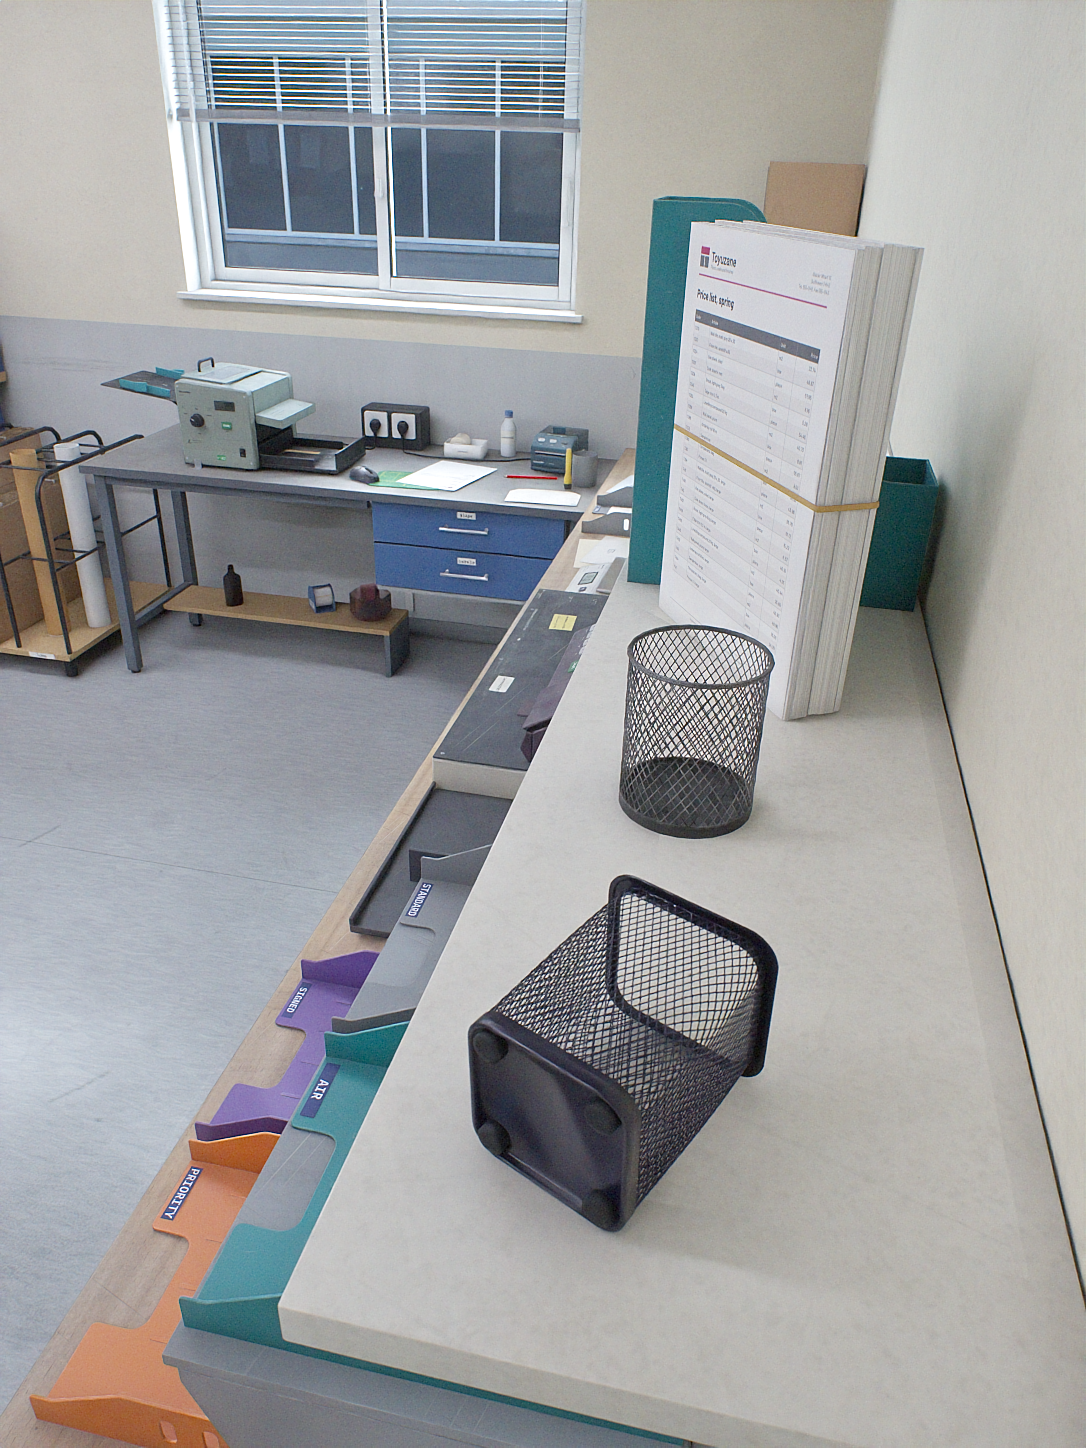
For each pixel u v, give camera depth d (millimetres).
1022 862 517
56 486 3945
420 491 3273
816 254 621
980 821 614
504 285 3608
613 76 3161
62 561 3657
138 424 4033
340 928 1384
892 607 915
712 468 778
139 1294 938
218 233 3769
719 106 3138
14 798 3078
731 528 762
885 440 650
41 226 3755
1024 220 711
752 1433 329
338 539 4075
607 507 3034
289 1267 766
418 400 3752
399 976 1043
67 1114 2092
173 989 2408
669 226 814
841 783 660
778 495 696
